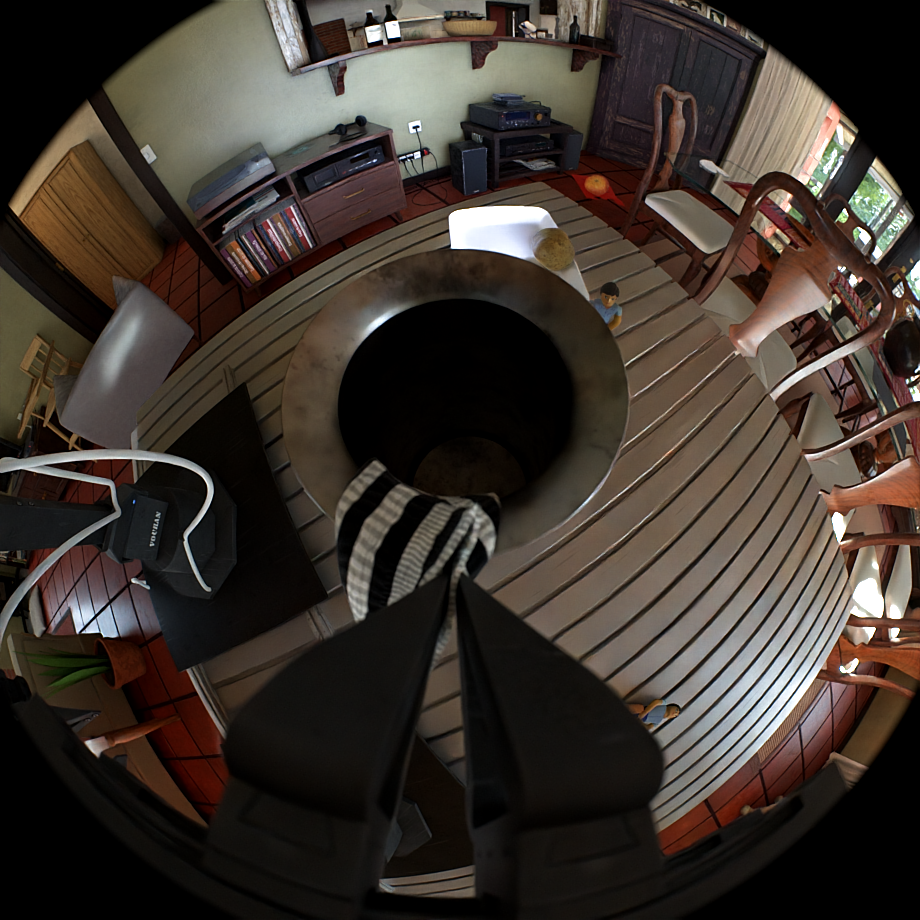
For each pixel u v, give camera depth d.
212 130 0.702
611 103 1.328
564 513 0.109
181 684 0.933
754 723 0.259
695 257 0.933
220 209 0.929
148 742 0.698
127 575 1.104
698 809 0.573
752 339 0.577
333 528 0.411
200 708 0.899
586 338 0.136
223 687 0.342
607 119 1.503
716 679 0.304
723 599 0.341
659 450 0.413
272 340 0.515
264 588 0.366
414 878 0.209
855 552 0.516
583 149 1.948
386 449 0.313
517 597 0.373
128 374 0.858
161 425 0.488
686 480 0.398
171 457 0.181
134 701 0.860
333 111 1.009
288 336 0.512
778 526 0.358
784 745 0.580
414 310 0.165
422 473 0.423
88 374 0.658
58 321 0.756
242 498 0.404
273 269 1.420
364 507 0.109
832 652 0.433
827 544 0.333
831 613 0.287
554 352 0.153
